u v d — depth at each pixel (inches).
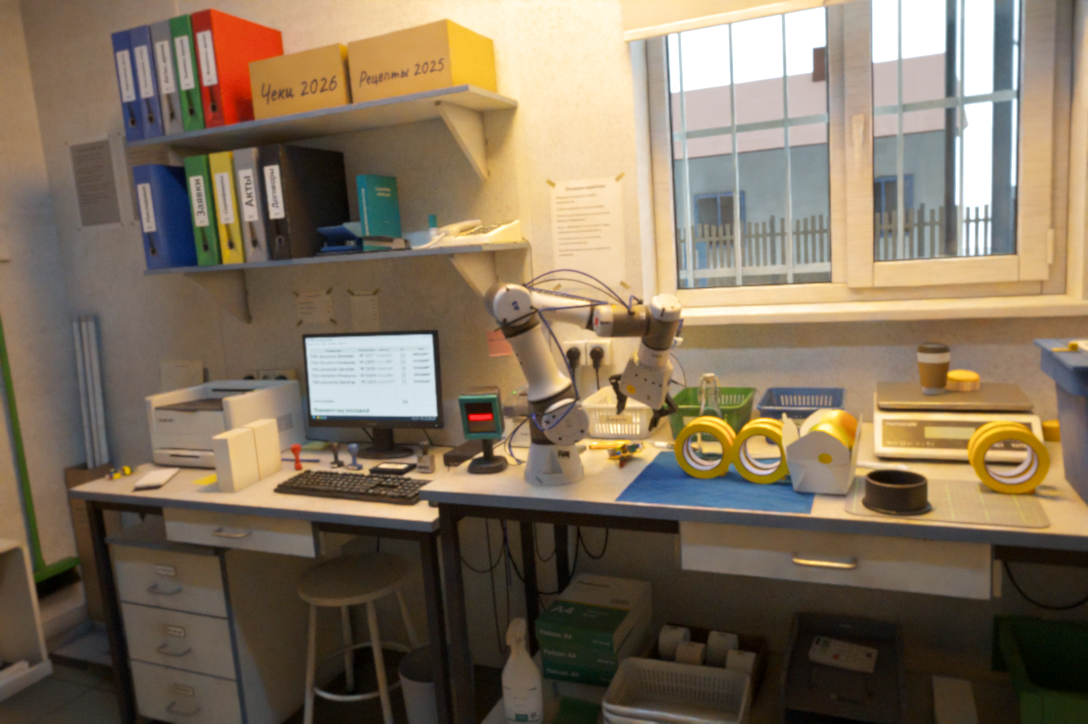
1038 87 69.94
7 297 109.84
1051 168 70.62
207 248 91.52
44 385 114.62
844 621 76.70
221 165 87.44
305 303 100.17
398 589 88.06
